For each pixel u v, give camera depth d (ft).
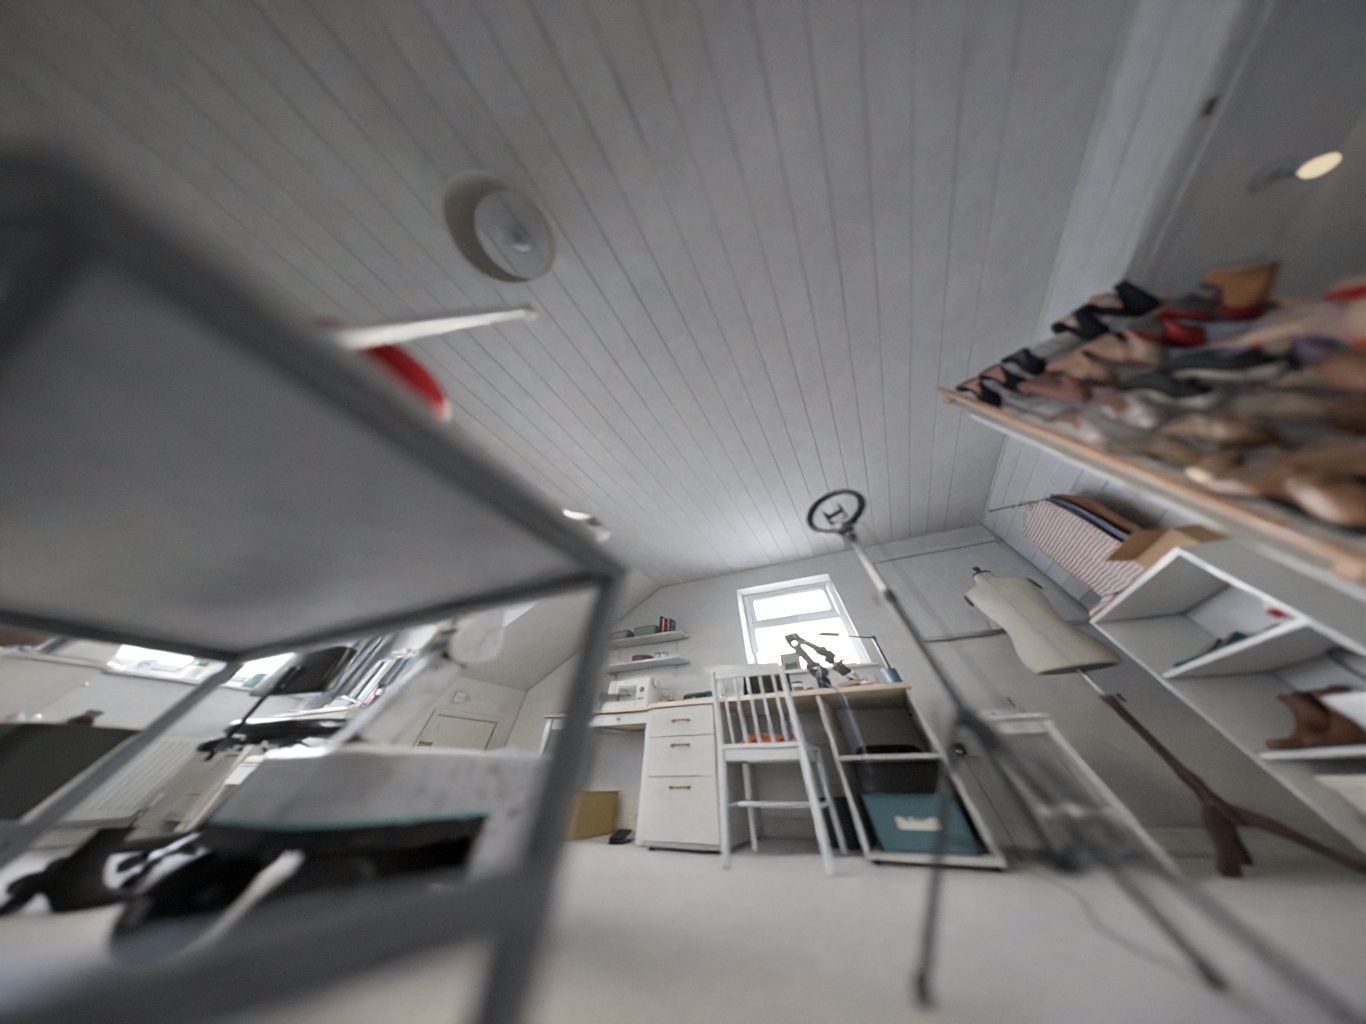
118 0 2.989
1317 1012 1.478
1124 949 2.027
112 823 6.159
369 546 2.183
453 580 2.561
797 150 3.734
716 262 4.539
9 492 1.755
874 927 2.356
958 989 1.661
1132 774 4.987
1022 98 3.459
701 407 6.308
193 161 3.766
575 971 1.849
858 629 8.238
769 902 2.850
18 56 3.215
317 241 4.331
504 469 1.712
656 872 3.803
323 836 1.934
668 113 3.520
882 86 3.393
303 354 1.129
